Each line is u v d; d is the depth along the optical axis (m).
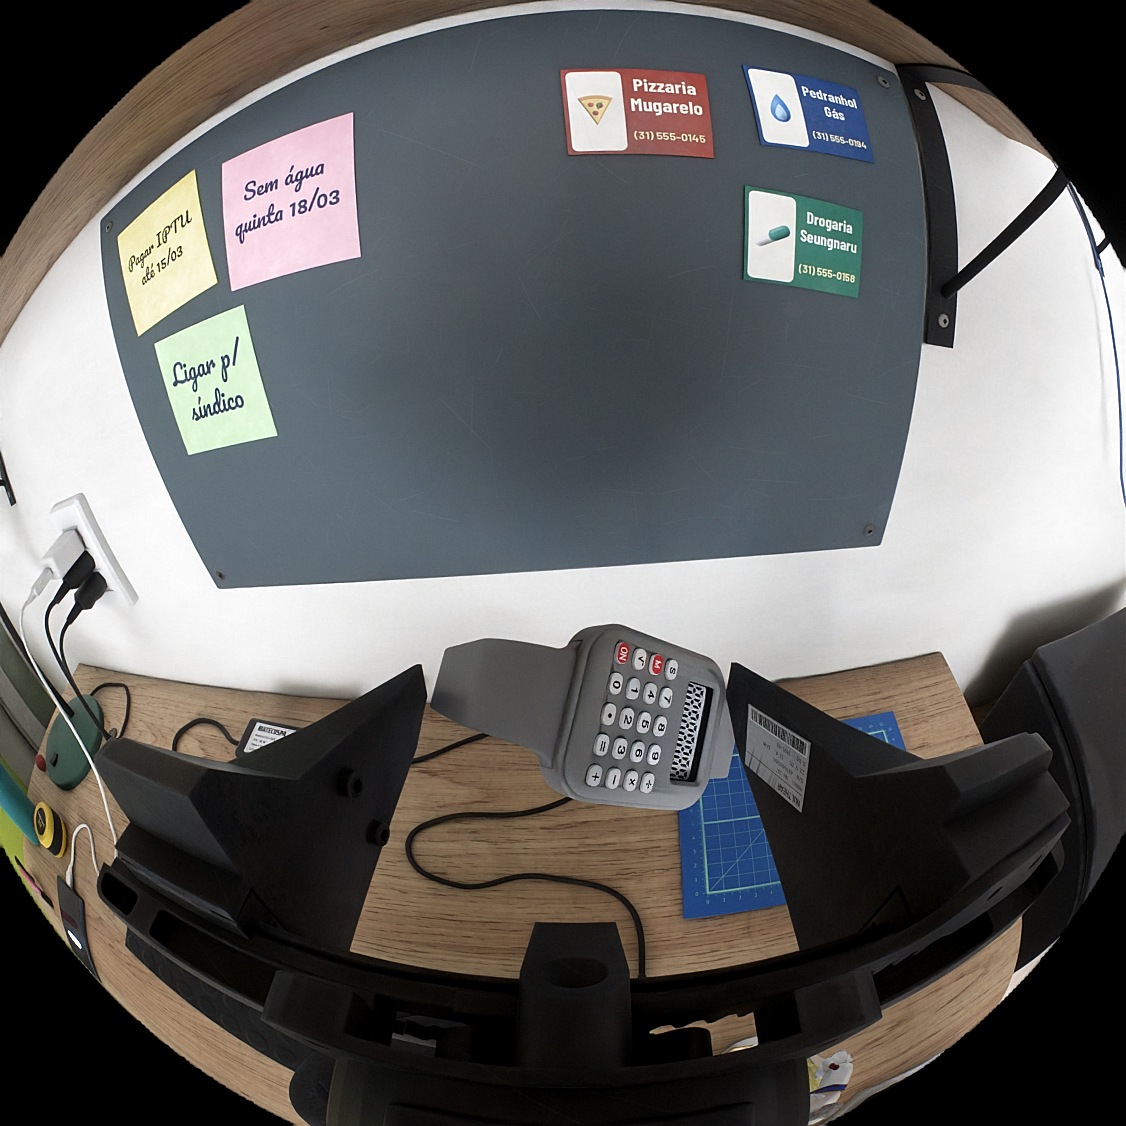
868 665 0.356
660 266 0.184
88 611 0.365
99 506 0.277
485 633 0.336
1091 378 0.171
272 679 0.391
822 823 0.071
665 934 0.223
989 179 0.117
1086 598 0.311
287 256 0.176
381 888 0.258
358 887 0.080
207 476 0.250
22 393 0.198
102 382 0.213
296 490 0.257
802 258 0.173
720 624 0.325
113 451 0.247
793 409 0.220
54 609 0.376
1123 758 0.126
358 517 0.267
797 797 0.081
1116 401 0.169
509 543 0.275
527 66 0.125
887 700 0.323
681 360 0.210
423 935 0.232
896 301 0.178
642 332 0.203
